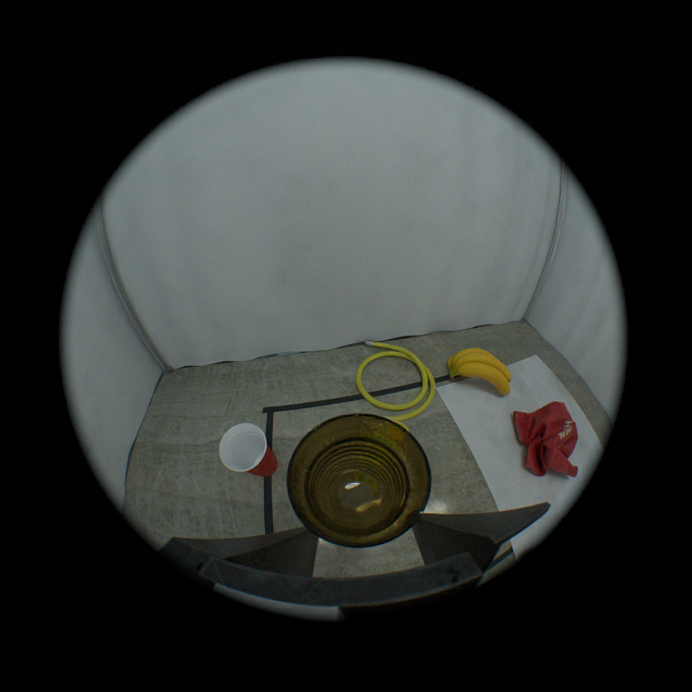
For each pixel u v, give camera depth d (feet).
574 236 1.110
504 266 1.661
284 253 1.266
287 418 1.303
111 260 0.805
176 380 1.527
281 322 1.640
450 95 0.549
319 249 1.277
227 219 1.023
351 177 1.013
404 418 1.246
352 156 0.920
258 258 1.259
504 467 0.884
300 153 0.852
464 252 1.502
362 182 1.051
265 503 0.837
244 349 1.685
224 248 1.132
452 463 0.992
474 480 0.874
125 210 0.665
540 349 1.762
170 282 1.141
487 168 0.979
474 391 1.413
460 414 1.264
